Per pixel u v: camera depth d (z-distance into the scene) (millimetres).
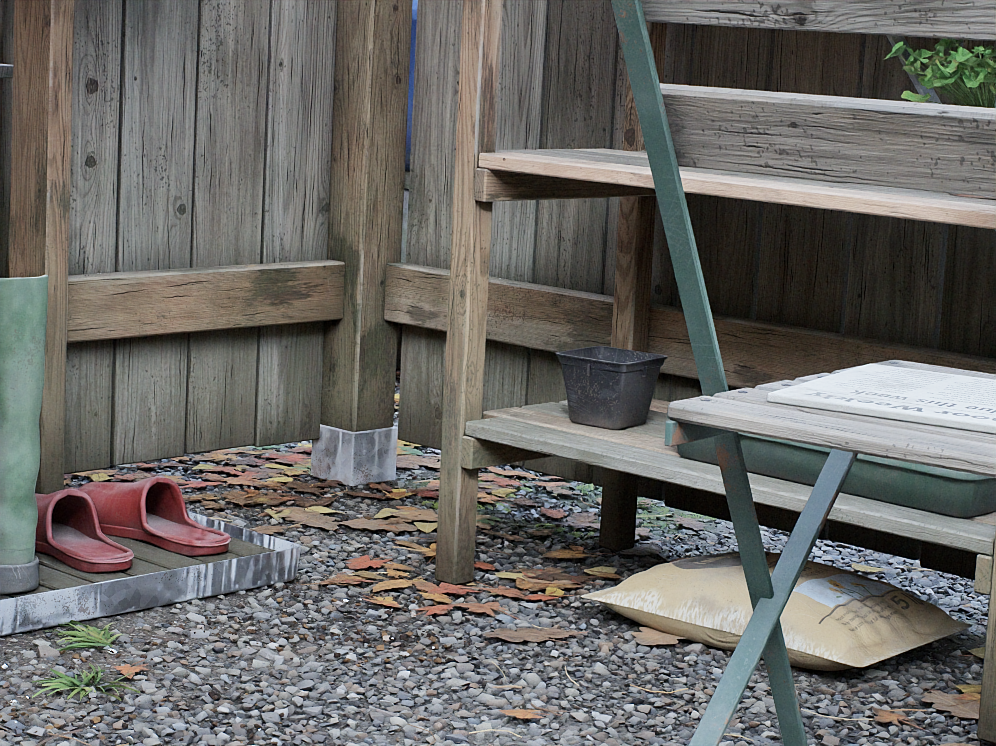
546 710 2413
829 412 1598
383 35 3409
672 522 3378
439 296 3406
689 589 2715
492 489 3516
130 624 2682
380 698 2456
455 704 2433
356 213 3443
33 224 3039
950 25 1406
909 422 1574
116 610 2702
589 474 3281
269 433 3456
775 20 1483
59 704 2357
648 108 1568
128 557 2771
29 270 3054
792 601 2646
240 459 3638
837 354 2915
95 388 3204
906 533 2429
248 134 3340
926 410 1585
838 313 2956
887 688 2588
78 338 3122
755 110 1535
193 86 3251
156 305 3212
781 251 3011
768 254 3026
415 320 3446
